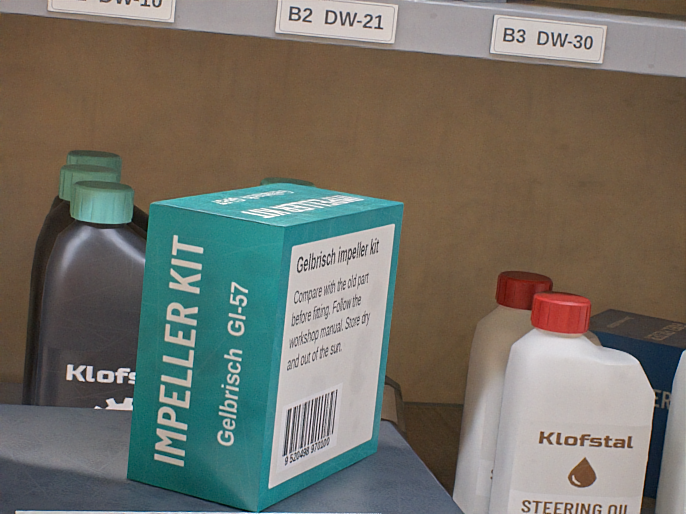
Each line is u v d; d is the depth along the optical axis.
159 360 0.681
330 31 0.956
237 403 0.667
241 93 1.459
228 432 0.670
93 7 0.927
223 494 0.674
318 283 0.685
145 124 1.447
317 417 0.706
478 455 1.146
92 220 1.002
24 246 1.445
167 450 0.684
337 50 1.469
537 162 1.526
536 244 1.540
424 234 1.517
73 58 1.424
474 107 1.504
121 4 0.929
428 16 0.967
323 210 0.702
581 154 1.533
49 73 1.422
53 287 1.002
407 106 1.491
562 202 1.538
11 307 1.453
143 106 1.444
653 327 1.362
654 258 1.567
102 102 1.436
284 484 0.687
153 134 1.450
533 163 1.525
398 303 1.524
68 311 0.999
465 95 1.500
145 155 1.452
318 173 1.486
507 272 1.156
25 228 1.442
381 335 0.754
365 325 0.736
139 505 0.665
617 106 1.532
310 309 0.683
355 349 0.730
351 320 0.721
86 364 1.005
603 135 1.534
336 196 0.749
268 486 0.674
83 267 0.999
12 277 1.448
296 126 1.474
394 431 0.808
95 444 0.738
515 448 1.080
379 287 0.743
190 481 0.681
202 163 1.463
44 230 1.077
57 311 1.000
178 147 1.456
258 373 0.661
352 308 0.720
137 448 0.691
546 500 1.083
